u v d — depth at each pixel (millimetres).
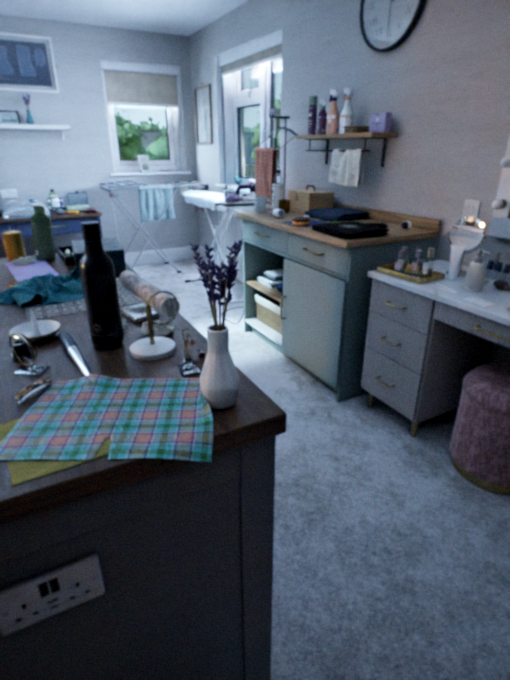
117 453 631
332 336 2336
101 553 672
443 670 1192
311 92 3057
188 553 762
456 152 2166
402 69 2353
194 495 720
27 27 4017
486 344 2104
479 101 2015
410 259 2309
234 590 860
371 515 1694
